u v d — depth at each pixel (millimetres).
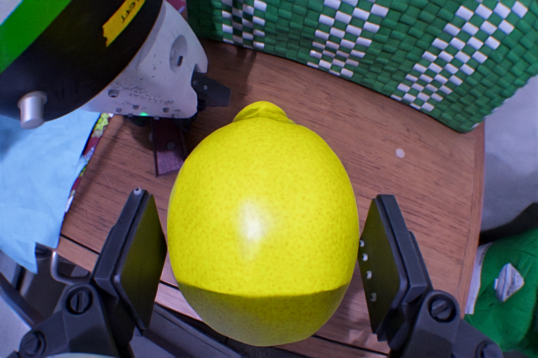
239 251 96
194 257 103
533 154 548
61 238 266
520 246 684
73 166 273
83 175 280
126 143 290
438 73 250
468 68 223
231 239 96
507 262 715
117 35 87
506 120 510
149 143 292
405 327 80
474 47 197
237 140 103
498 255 765
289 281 99
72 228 268
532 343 544
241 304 100
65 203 268
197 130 298
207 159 103
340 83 323
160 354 747
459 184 308
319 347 264
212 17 285
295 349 262
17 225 258
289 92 315
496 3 147
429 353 66
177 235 107
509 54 182
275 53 315
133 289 89
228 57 321
